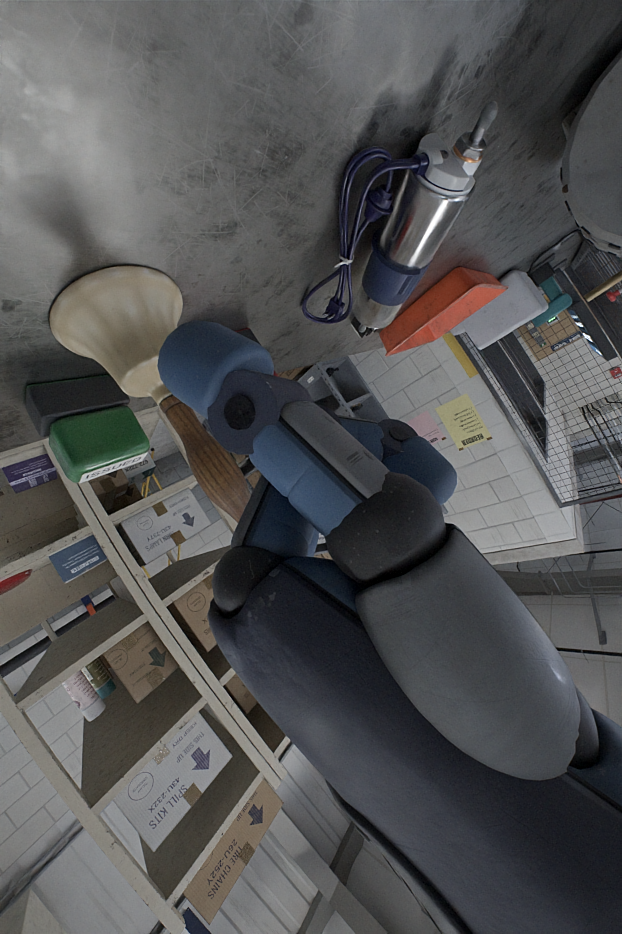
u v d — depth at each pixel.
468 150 0.158
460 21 0.112
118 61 0.077
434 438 2.413
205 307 0.222
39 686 0.779
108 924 2.020
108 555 1.021
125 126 0.093
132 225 0.130
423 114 0.153
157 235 0.142
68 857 2.093
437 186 0.167
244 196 0.149
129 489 1.767
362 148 0.156
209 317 0.237
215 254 0.177
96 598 3.045
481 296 0.662
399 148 0.169
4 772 2.103
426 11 0.103
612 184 0.198
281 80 0.105
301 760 3.530
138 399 0.294
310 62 0.103
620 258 0.518
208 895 0.821
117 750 0.926
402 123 0.152
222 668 1.131
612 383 4.113
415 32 0.109
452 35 0.117
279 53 0.096
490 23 0.119
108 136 0.093
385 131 0.152
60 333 0.154
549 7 0.122
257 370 0.053
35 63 0.068
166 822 0.828
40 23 0.062
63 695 2.544
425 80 0.133
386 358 2.410
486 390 2.029
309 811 3.305
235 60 0.092
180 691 1.116
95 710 0.913
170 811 0.846
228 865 0.888
